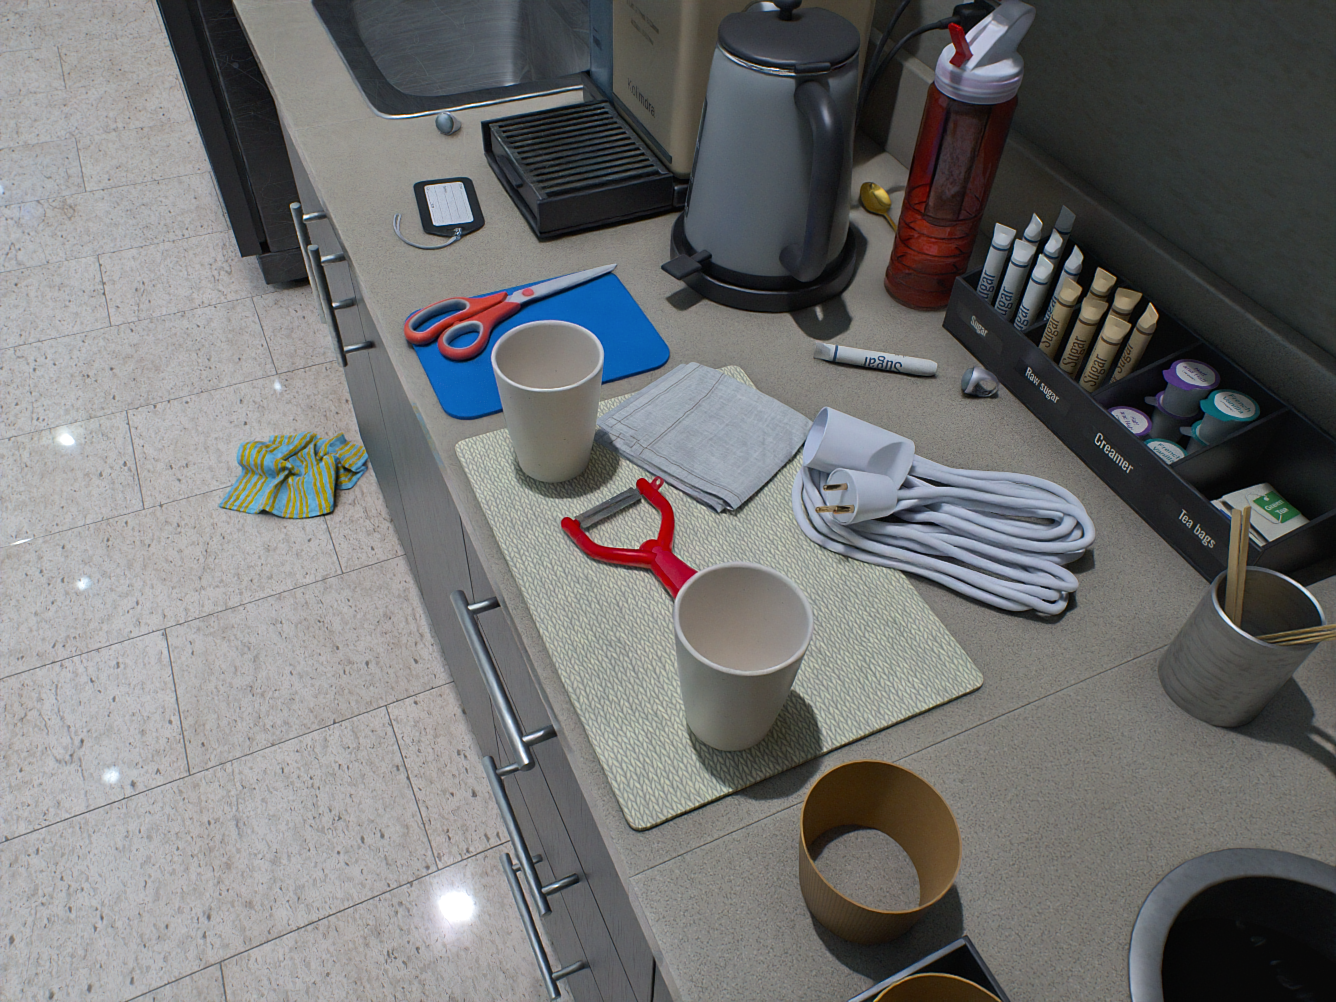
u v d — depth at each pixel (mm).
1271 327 798
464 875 1525
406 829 1570
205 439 2126
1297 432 773
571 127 1092
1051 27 929
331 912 1483
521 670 896
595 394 742
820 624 710
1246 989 831
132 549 1924
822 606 721
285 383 2252
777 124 851
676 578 711
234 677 1743
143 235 2612
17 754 1638
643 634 700
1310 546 738
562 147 1063
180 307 2419
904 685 679
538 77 1503
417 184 1082
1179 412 821
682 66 961
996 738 660
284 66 1260
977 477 791
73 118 2991
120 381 2238
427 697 1727
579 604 715
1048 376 841
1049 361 836
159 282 2482
